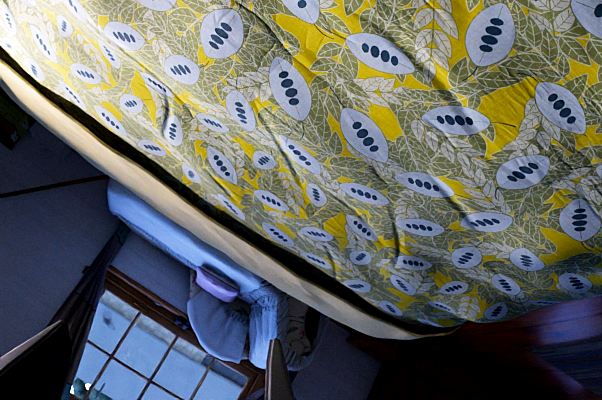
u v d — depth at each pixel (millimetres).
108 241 2750
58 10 624
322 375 2994
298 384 2907
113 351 2642
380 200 639
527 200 487
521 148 427
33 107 977
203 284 2555
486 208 538
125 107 782
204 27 499
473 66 379
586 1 273
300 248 917
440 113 446
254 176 757
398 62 421
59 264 2604
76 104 883
